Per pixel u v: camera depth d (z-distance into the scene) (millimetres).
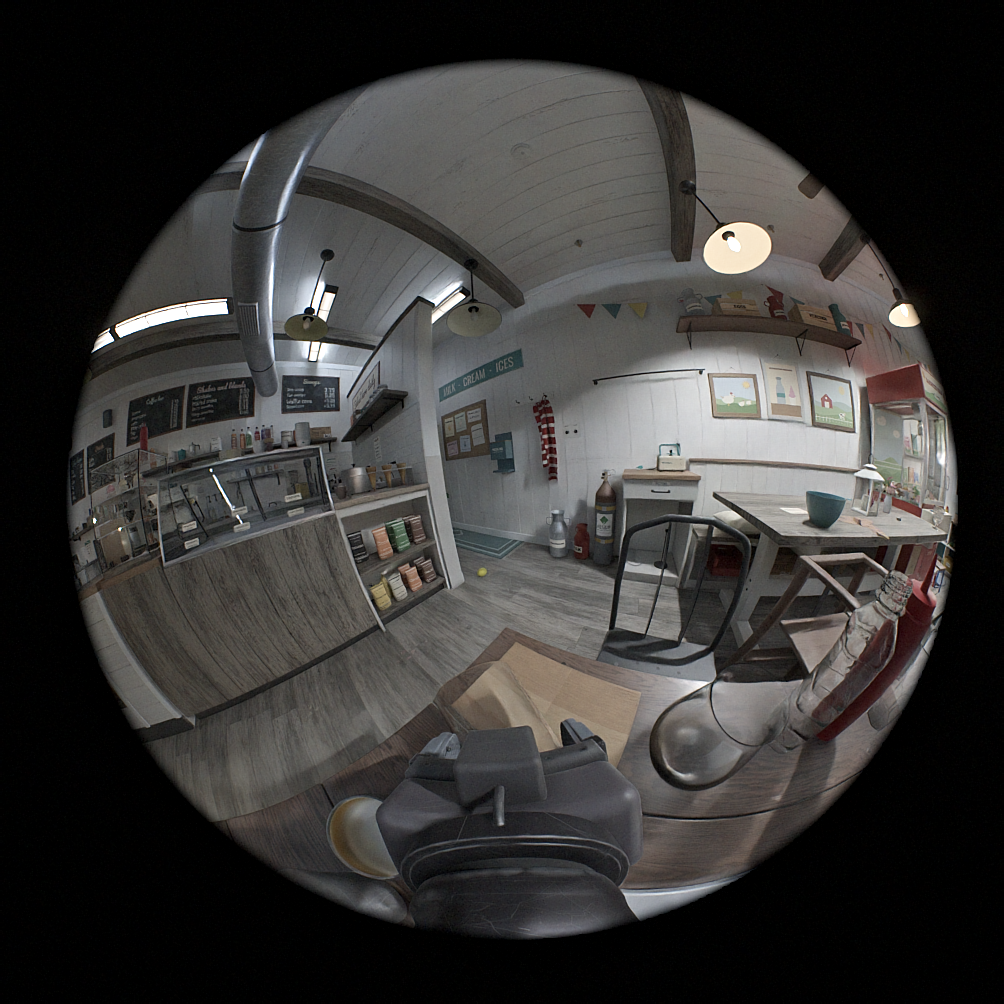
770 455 775
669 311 916
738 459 923
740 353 713
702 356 916
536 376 1764
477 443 2386
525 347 1732
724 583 880
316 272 552
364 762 61
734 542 800
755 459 867
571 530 1961
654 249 680
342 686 549
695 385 1027
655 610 969
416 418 1222
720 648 543
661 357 1110
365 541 1151
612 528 1521
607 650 437
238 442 1077
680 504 1267
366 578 1140
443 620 1136
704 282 624
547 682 174
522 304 1572
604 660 407
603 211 456
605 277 1070
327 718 355
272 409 1401
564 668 189
